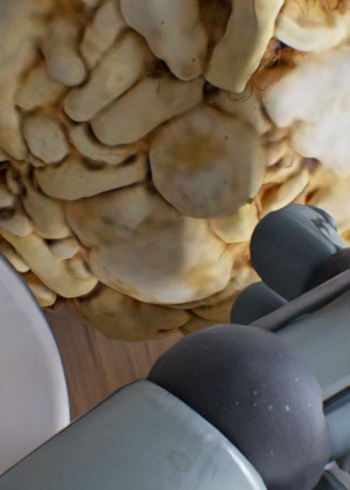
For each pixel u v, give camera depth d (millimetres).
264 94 243
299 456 158
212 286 271
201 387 157
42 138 252
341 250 215
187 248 261
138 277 265
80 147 251
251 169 248
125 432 153
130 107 243
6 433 259
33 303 251
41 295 284
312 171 255
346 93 246
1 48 245
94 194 256
